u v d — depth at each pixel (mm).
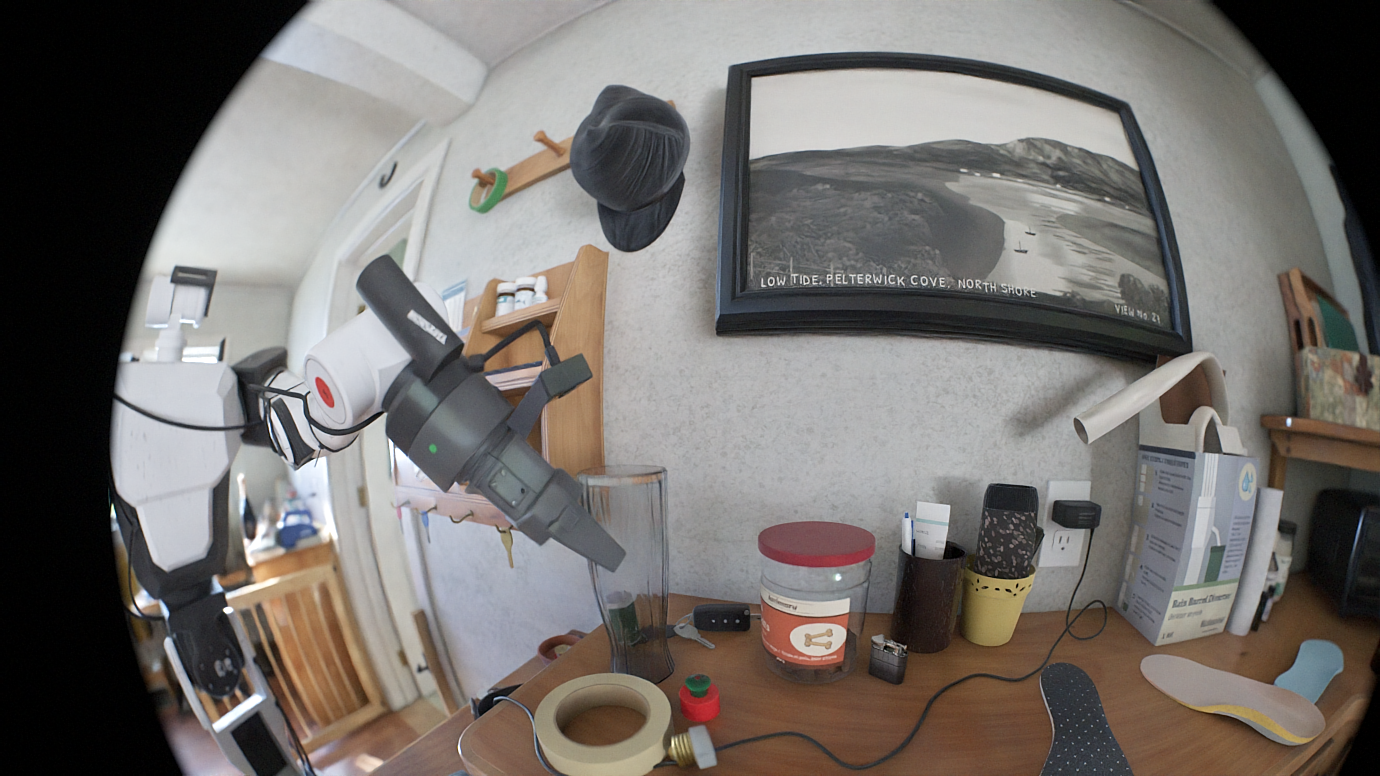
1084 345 334
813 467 473
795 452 475
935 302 355
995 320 345
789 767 232
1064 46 250
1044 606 419
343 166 564
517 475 239
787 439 476
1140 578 330
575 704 271
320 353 128
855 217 374
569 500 250
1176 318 274
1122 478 372
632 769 211
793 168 379
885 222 367
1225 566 230
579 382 291
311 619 822
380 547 1131
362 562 1047
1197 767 104
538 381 273
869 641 406
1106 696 232
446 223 591
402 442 194
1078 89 236
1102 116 245
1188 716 156
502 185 493
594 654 370
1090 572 397
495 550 636
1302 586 190
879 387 441
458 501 489
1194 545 248
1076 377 376
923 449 438
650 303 495
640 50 435
